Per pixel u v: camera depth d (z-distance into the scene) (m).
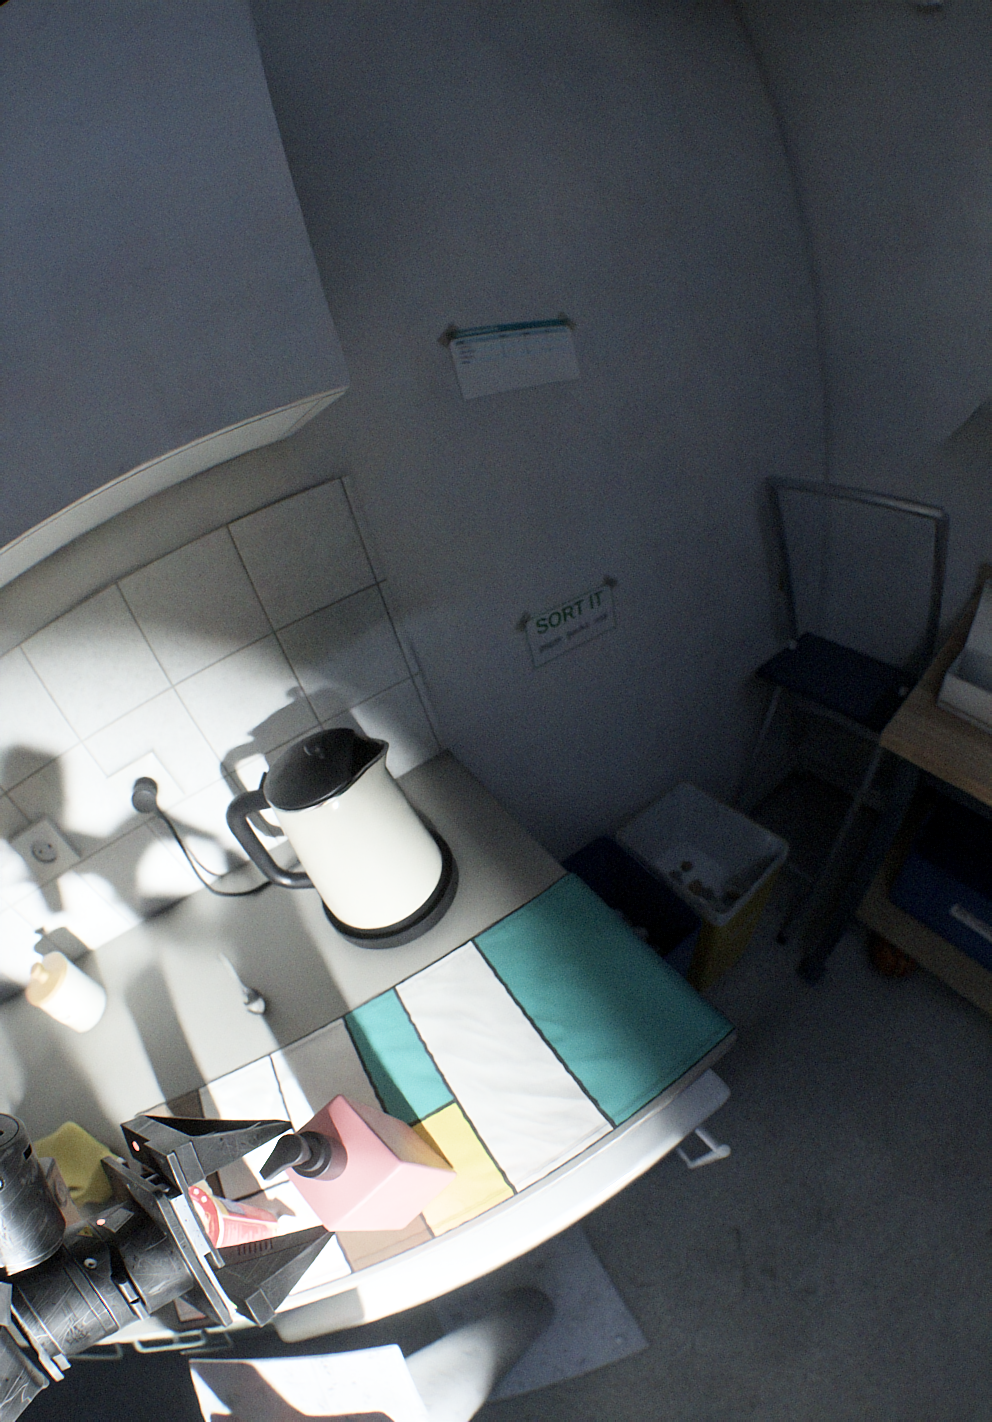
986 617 0.585
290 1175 0.234
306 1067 0.415
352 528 0.577
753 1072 0.950
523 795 0.959
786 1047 0.971
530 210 0.471
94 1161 0.302
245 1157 0.332
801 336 0.837
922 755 0.572
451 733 0.805
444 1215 0.283
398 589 0.654
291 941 0.555
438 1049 0.417
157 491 0.410
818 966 1.045
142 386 0.192
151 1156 0.154
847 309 0.762
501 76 0.319
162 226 0.146
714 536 0.946
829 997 1.033
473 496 0.650
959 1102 0.660
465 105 0.337
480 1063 0.399
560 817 1.051
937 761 0.551
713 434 0.827
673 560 0.910
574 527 0.760
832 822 1.473
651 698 1.047
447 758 0.786
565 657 0.867
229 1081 0.403
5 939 0.482
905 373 0.747
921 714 0.625
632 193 0.511
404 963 0.506
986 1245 0.341
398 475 0.584
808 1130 0.783
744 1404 0.279
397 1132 0.303
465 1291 0.638
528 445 0.656
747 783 1.297
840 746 1.509
